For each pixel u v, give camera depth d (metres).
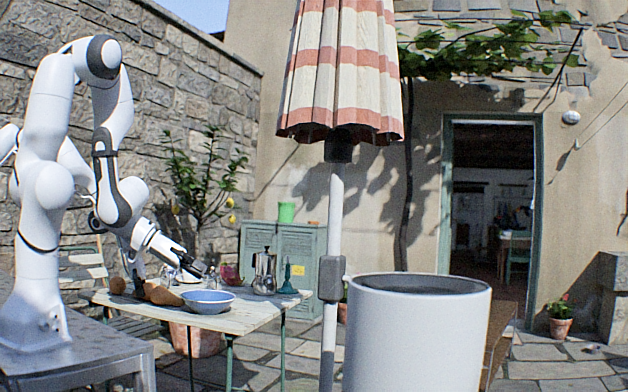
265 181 4.548
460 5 3.929
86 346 0.770
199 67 3.504
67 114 0.802
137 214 1.119
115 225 0.994
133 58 2.732
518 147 7.697
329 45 0.982
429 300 0.571
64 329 0.777
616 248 3.305
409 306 0.577
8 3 1.603
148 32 2.847
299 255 3.929
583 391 2.048
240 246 4.137
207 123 3.695
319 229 3.933
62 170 0.733
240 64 4.170
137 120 2.837
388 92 1.012
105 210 0.971
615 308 2.858
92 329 0.889
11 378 0.518
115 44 0.854
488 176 10.958
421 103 4.025
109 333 0.885
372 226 4.134
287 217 4.131
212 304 1.259
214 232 3.854
